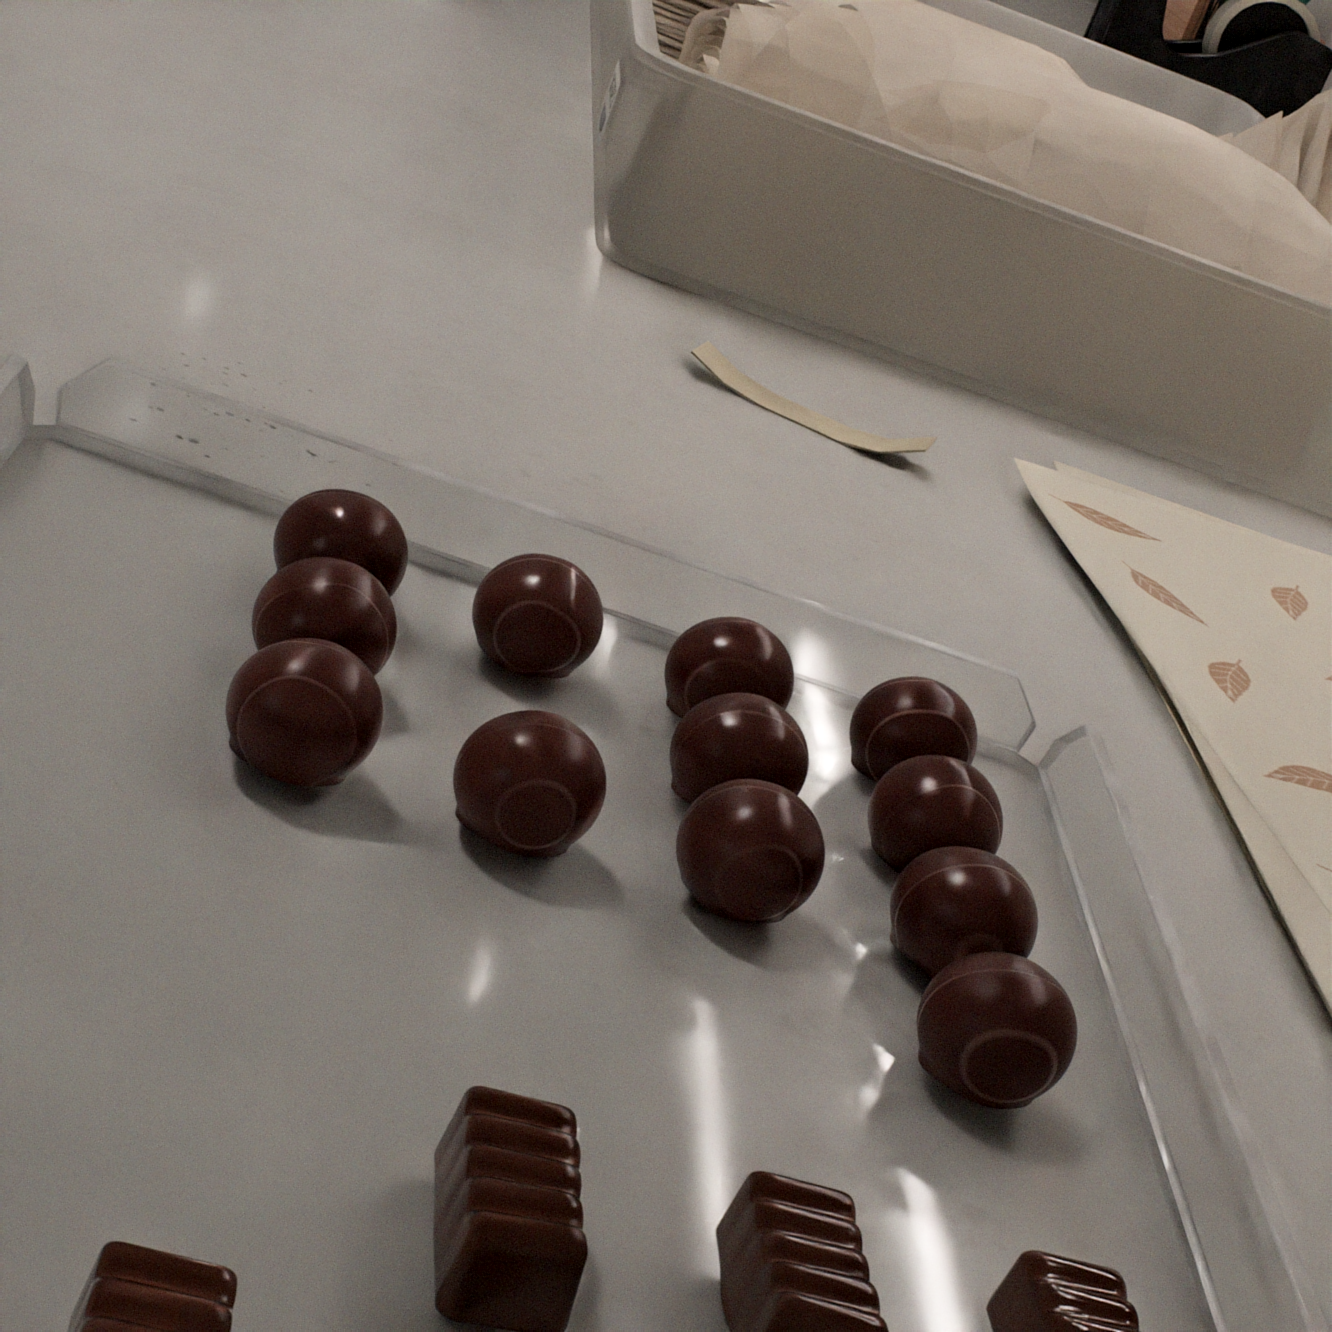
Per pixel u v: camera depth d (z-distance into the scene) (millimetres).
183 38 956
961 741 539
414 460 632
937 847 499
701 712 498
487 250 840
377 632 482
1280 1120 479
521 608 520
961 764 509
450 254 819
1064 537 761
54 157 754
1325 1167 468
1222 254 928
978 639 666
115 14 951
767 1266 345
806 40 896
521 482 646
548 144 1025
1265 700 690
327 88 970
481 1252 326
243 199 788
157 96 864
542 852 455
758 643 532
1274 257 936
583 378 748
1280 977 540
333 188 839
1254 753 646
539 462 665
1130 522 802
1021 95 919
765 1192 360
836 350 892
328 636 476
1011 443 864
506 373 725
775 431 772
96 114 814
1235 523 878
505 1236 328
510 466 654
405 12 1170
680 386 779
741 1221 360
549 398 719
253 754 444
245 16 1033
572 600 523
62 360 605
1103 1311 364
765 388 808
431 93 1031
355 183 856
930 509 758
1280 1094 489
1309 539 896
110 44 906
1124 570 753
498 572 527
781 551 672
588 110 1119
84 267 672
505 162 967
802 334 895
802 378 840
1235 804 608
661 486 684
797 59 891
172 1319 290
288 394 641
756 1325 341
